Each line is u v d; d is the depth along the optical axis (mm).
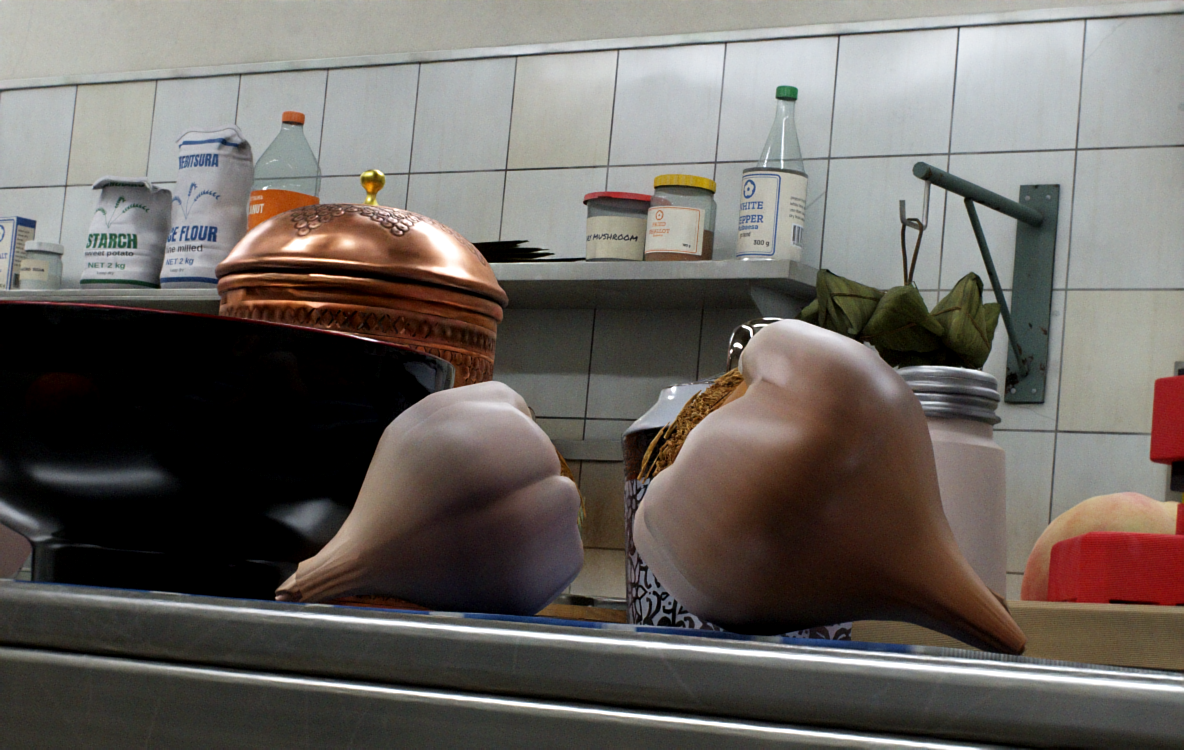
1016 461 3869
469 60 4535
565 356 4339
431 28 4592
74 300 4654
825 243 4097
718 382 507
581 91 4395
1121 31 3871
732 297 4043
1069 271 3864
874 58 4095
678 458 483
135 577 730
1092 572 608
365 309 852
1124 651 560
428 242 866
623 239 4113
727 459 473
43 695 494
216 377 702
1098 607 570
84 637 491
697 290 4004
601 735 425
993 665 391
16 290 4737
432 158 4550
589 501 4273
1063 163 3893
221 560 735
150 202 4711
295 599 642
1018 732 386
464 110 4526
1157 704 374
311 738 457
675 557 483
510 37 4493
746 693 411
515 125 4462
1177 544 597
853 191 4083
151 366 699
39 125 5096
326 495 728
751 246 3872
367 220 865
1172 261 3778
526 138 4445
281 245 862
